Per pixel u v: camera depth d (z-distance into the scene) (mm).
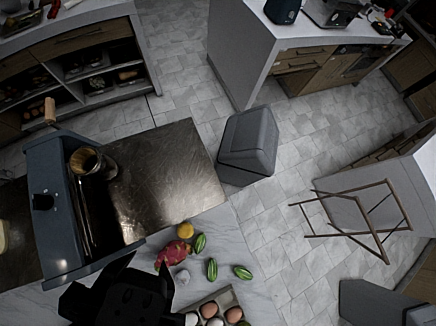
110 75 1430
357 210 1199
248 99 1390
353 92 2177
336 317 1237
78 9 723
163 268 227
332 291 1306
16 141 1293
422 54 1836
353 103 2097
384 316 866
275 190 1525
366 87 2284
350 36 1018
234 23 1118
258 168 809
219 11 1224
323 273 1347
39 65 1099
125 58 1242
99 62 1159
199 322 417
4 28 613
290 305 1231
